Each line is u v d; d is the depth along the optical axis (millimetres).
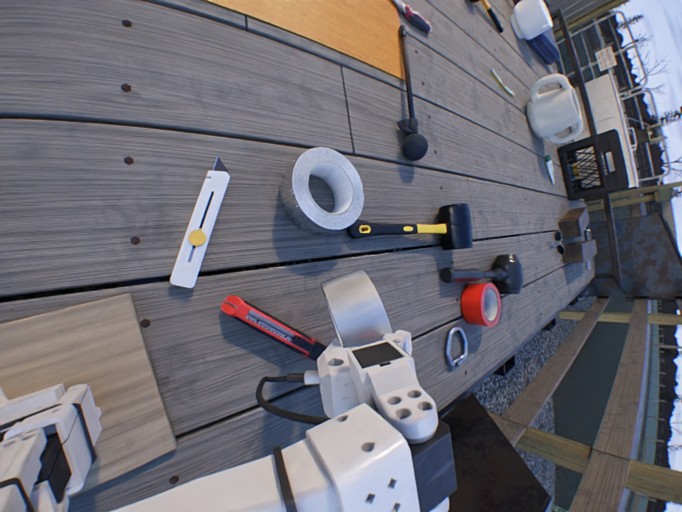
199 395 289
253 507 71
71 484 137
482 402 1675
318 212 346
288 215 368
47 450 123
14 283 206
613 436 942
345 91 465
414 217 542
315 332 384
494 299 625
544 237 1049
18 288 208
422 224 555
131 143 271
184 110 306
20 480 85
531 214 979
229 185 331
